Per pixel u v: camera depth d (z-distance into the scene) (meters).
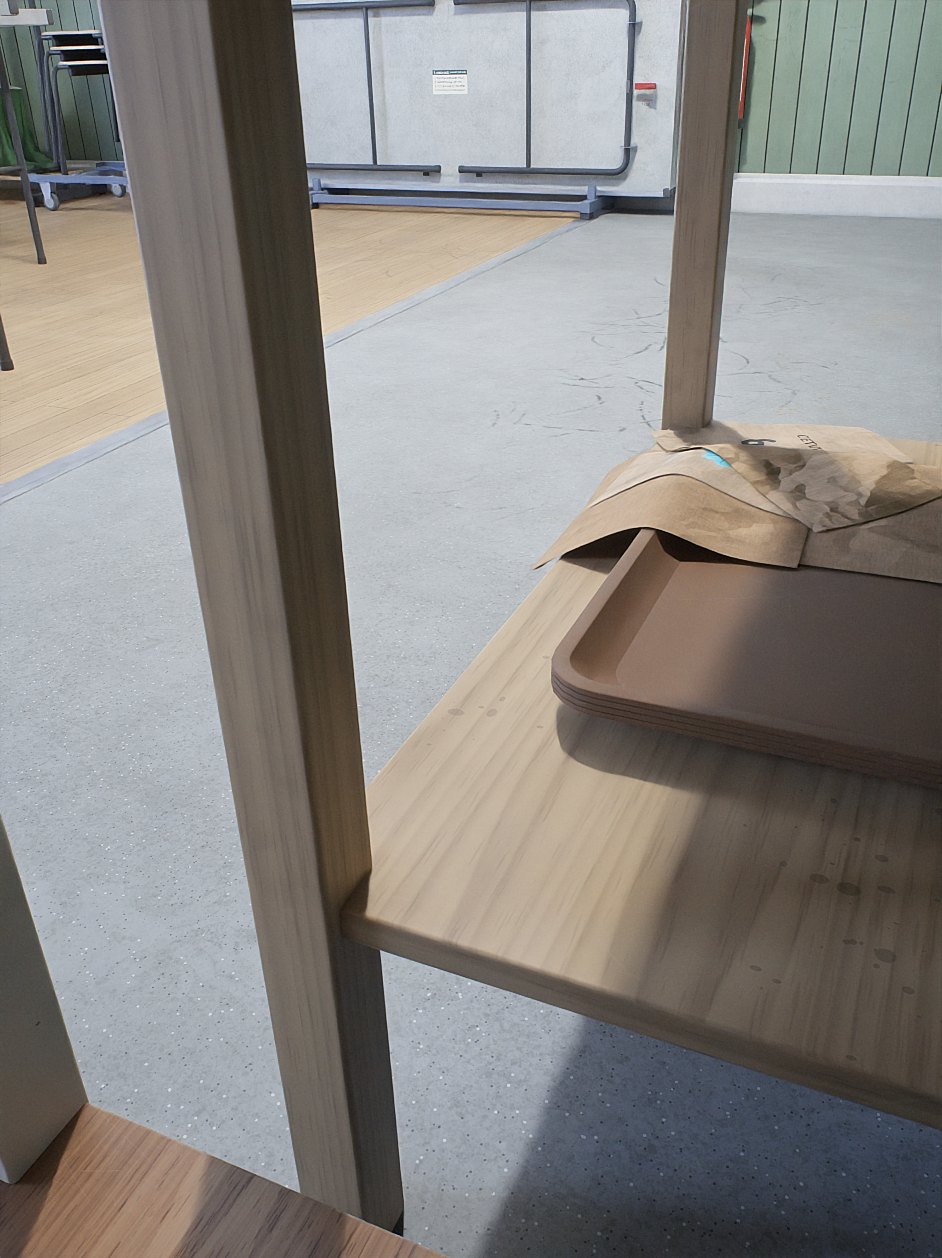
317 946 0.508
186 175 0.347
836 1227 0.650
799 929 0.486
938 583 0.745
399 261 3.476
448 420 2.030
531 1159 0.695
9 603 1.410
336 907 0.501
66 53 4.454
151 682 1.226
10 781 1.068
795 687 0.633
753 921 0.491
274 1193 0.424
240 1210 0.418
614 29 3.914
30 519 1.659
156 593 1.424
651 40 3.882
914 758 0.541
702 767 0.594
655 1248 0.642
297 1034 0.549
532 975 0.471
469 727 0.635
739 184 4.158
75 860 0.962
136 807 1.026
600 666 0.653
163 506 1.691
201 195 0.348
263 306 0.365
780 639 0.683
